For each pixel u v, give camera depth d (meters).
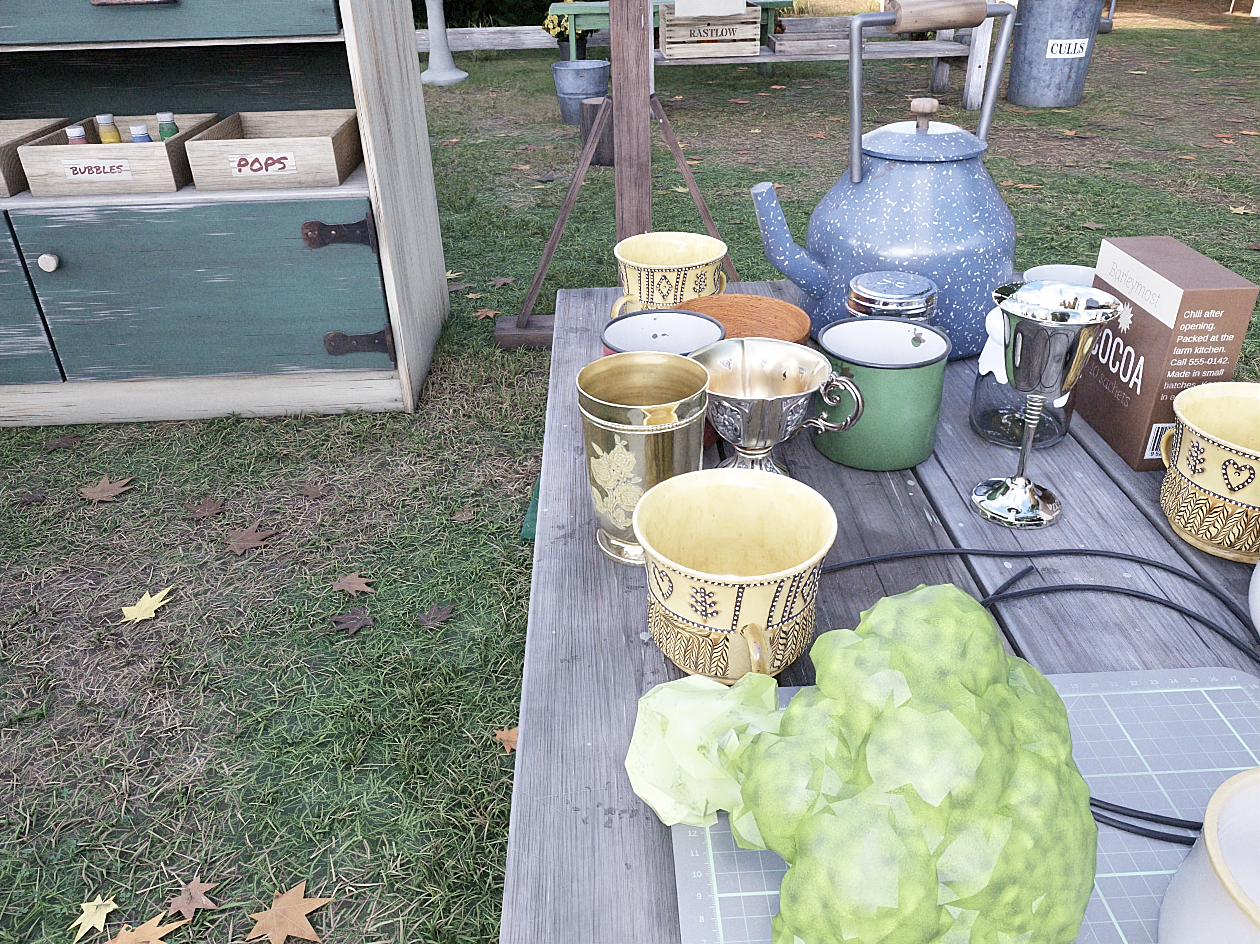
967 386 0.779
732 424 0.604
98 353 1.904
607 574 0.571
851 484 0.653
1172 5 8.954
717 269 0.845
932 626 0.297
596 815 0.419
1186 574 0.551
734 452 0.695
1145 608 0.532
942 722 0.277
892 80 5.584
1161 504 0.594
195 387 1.977
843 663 0.294
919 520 0.613
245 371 1.935
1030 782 0.284
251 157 1.792
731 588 0.441
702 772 0.371
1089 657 0.499
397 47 1.992
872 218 0.784
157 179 1.805
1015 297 0.580
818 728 0.298
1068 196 3.291
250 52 2.193
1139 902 0.374
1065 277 0.858
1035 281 0.584
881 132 0.802
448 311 2.494
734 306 0.823
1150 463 0.654
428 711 1.247
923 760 0.273
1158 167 3.656
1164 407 0.633
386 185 1.839
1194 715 0.458
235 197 1.783
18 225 1.773
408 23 2.119
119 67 2.198
